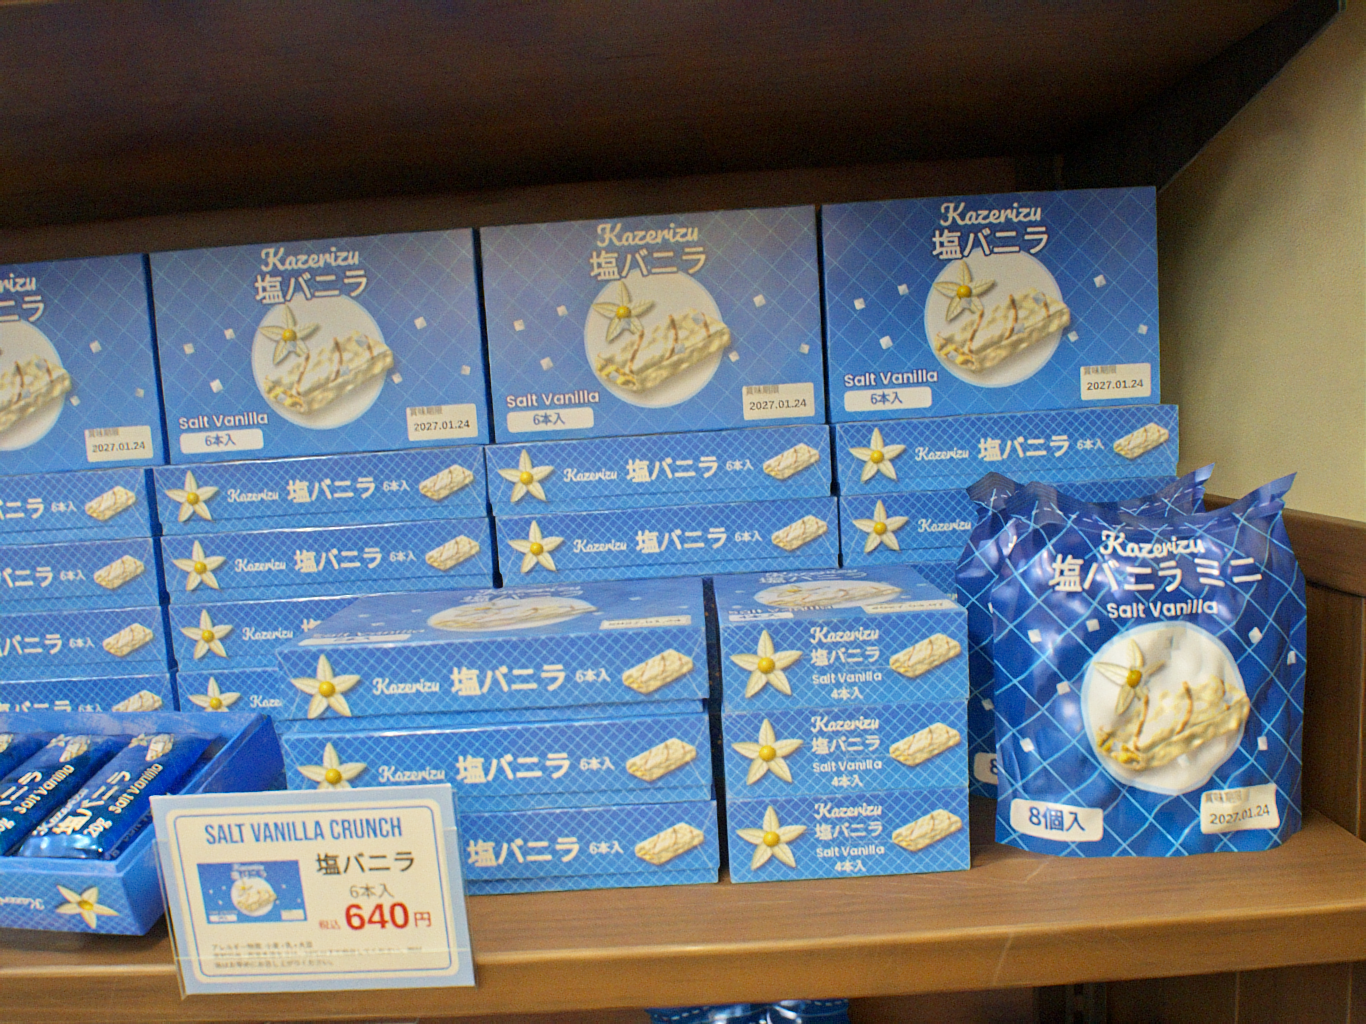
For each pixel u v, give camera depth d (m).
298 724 0.410
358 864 0.355
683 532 0.514
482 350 0.528
